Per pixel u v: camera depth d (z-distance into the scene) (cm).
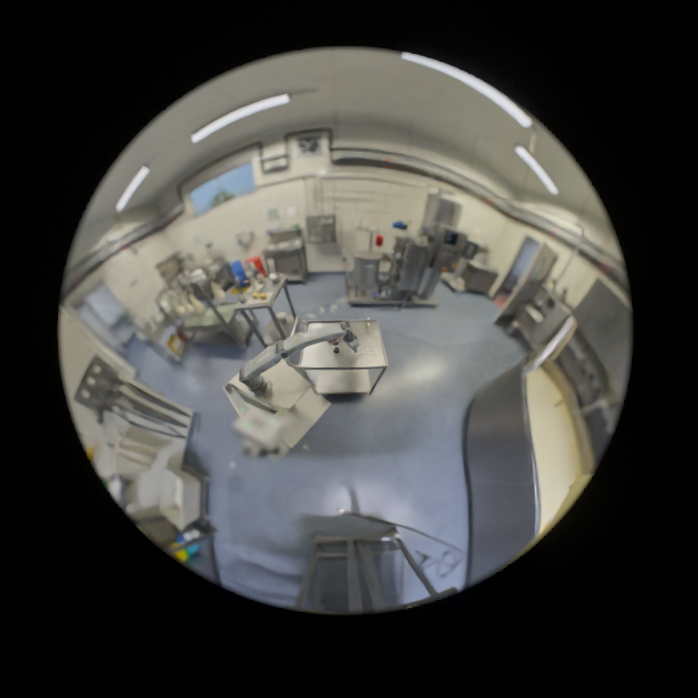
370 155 135.7
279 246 244.0
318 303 258.8
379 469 95.7
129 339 166.3
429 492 71.0
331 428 125.0
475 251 155.9
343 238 268.8
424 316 237.4
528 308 151.9
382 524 53.8
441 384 152.3
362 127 90.1
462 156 95.0
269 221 225.2
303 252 280.8
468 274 276.1
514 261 189.4
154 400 42.6
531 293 155.0
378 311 244.0
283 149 115.0
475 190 141.1
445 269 184.0
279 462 97.0
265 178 154.1
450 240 149.6
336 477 91.3
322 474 92.9
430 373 163.9
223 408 126.0
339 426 126.5
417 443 109.7
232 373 159.6
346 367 85.1
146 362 141.4
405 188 180.8
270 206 200.9
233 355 179.3
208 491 51.7
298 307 251.5
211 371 157.6
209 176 109.2
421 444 108.4
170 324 140.7
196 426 101.0
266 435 20.7
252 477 80.3
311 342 66.3
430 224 160.8
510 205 126.9
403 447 108.8
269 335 181.0
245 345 187.3
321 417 132.5
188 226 174.2
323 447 111.6
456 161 109.0
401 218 230.4
